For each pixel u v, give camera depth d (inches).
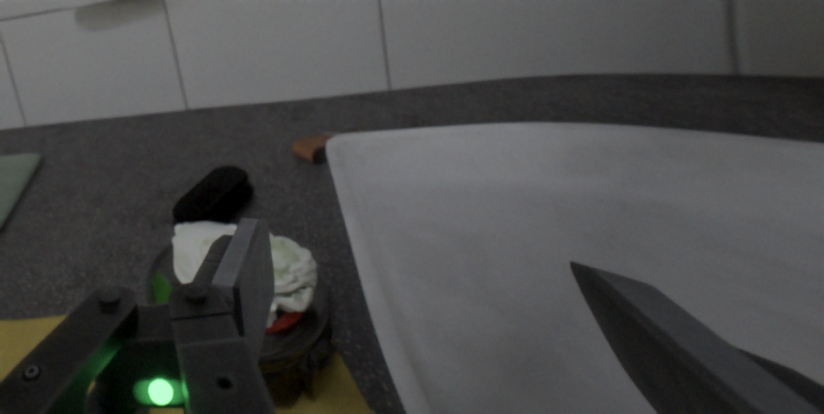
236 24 24.59
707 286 13.16
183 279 12.70
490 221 14.63
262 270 5.12
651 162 15.20
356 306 13.01
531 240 13.94
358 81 23.93
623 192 15.24
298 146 19.82
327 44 23.82
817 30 20.37
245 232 5.25
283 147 20.89
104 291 4.32
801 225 14.72
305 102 24.18
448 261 13.59
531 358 11.52
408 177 16.81
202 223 13.08
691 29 20.73
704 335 3.92
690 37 20.80
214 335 3.67
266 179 19.07
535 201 15.14
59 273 16.70
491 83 21.98
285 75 24.69
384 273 13.38
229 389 2.94
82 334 3.87
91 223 18.89
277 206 17.45
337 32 23.57
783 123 18.33
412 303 12.64
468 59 22.51
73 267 16.82
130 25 25.93
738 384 3.65
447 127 16.69
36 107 28.64
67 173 22.78
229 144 22.04
